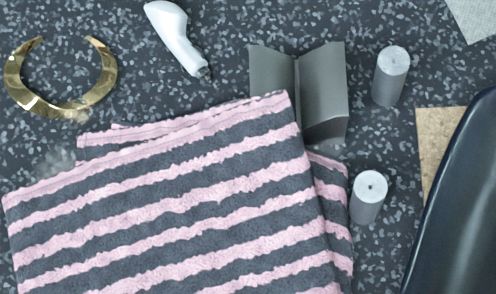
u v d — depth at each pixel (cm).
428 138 60.0
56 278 56.3
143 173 57.6
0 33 64.5
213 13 64.2
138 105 62.2
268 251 55.3
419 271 54.4
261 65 57.3
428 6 63.6
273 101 54.6
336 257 56.4
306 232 55.1
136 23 64.2
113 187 57.5
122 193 57.3
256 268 55.1
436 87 61.6
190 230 56.0
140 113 62.0
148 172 57.6
